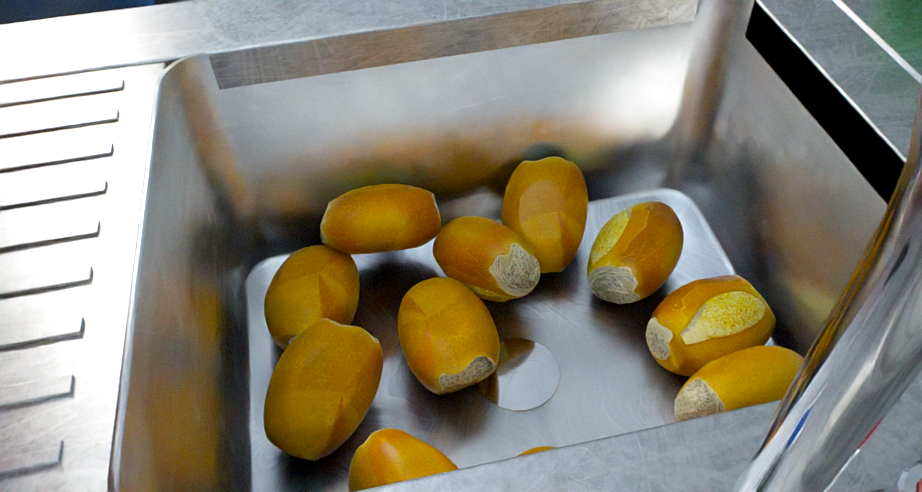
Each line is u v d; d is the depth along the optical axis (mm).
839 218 578
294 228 768
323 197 746
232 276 717
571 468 356
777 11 624
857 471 352
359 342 628
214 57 609
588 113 740
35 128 543
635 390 675
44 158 520
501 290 675
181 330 512
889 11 619
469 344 634
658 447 363
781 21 613
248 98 644
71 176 511
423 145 725
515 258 660
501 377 686
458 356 629
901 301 144
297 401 598
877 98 542
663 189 844
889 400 167
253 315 743
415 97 681
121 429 378
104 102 567
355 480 565
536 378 684
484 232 669
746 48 668
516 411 663
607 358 698
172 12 648
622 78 717
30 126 545
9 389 394
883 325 150
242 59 616
